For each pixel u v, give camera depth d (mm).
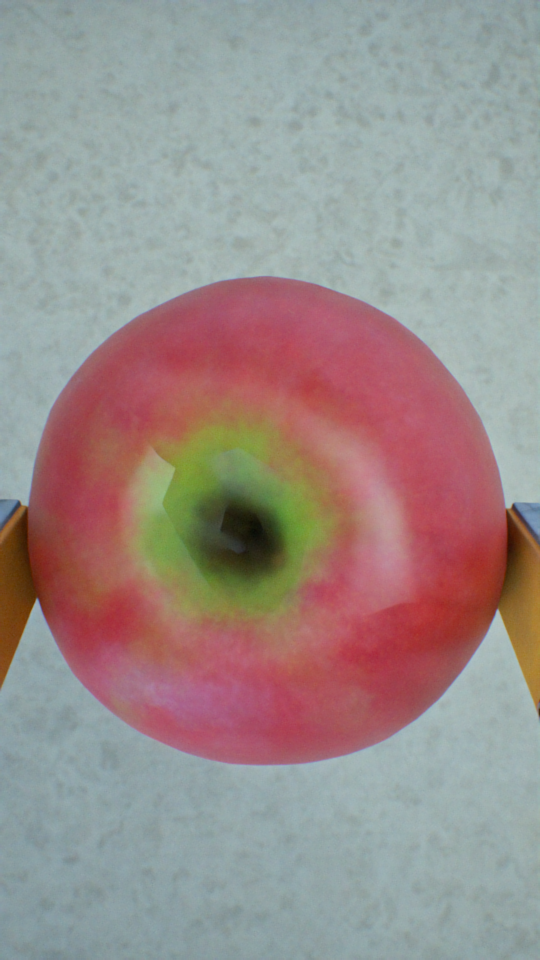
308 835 223
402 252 248
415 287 247
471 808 227
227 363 90
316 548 89
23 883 216
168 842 220
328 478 88
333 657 88
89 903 217
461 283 248
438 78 256
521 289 249
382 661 89
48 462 98
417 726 229
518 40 260
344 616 88
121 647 92
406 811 226
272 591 91
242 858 221
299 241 246
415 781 227
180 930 218
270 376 89
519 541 106
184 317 95
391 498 87
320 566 89
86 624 93
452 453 91
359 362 90
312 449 87
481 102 256
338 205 248
